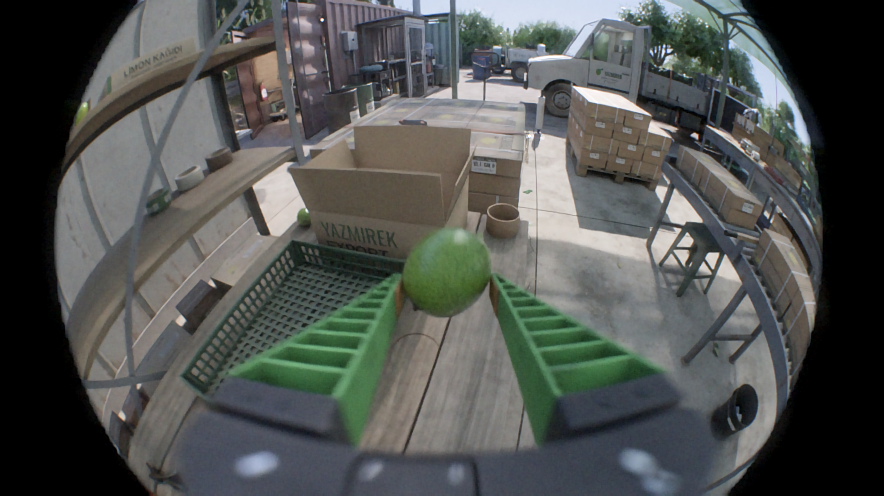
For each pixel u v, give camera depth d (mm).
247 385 64
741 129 2315
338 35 4347
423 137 654
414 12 5990
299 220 743
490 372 431
